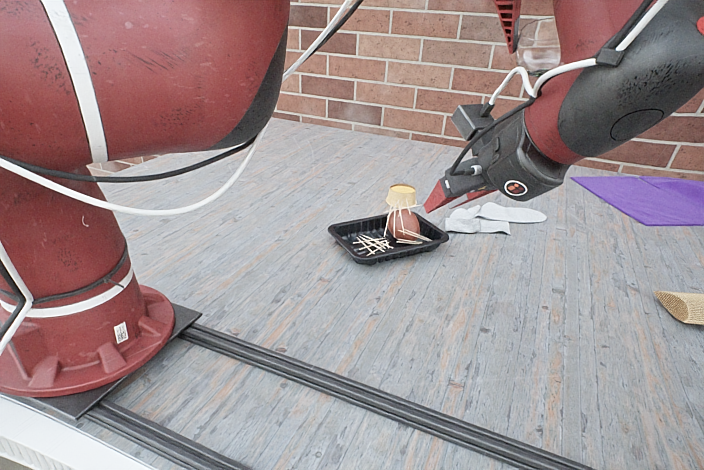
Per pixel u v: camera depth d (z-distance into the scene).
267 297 0.695
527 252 0.857
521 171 0.441
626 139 0.399
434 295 0.719
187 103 0.368
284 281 0.735
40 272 0.440
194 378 0.545
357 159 1.305
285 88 1.689
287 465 0.451
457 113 0.551
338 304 0.687
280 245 0.840
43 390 0.475
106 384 0.498
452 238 0.895
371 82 1.544
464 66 1.401
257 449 0.465
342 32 1.506
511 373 0.576
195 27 0.352
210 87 0.371
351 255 0.765
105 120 0.341
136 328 0.546
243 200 1.013
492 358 0.598
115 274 0.501
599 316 0.690
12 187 0.370
